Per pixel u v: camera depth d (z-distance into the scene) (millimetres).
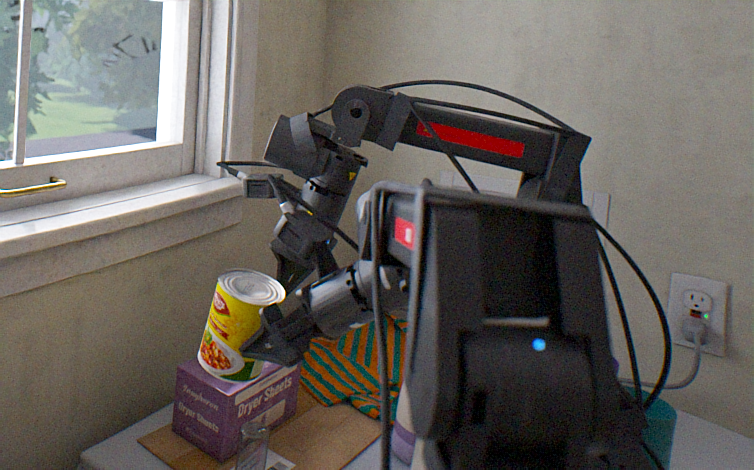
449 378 231
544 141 586
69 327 763
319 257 563
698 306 716
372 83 1172
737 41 720
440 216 273
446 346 239
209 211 950
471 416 236
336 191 682
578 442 206
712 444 626
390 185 345
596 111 865
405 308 1014
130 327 844
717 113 732
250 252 1063
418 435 242
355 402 765
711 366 702
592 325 225
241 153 1014
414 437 631
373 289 393
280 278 697
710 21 748
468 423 222
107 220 750
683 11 777
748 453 616
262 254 1092
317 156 690
